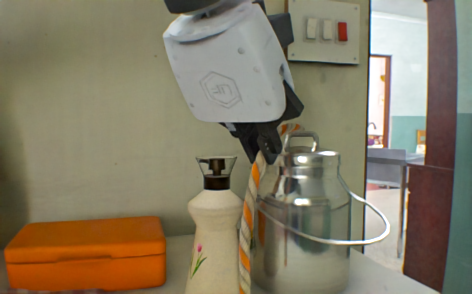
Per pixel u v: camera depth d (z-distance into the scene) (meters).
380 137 8.885
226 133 0.723
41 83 0.613
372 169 3.107
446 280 1.857
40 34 0.606
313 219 0.441
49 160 0.626
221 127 0.719
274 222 0.455
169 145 0.689
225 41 0.307
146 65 0.665
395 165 2.965
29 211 0.621
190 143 0.702
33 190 0.621
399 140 5.728
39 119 0.616
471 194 1.731
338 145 0.808
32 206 0.622
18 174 0.612
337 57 0.762
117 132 0.658
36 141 0.617
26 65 0.603
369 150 3.014
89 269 0.454
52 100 0.621
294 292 0.450
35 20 0.601
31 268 0.436
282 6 0.741
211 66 0.329
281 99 0.338
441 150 2.035
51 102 0.620
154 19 0.664
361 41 0.807
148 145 0.677
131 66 0.657
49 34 0.611
